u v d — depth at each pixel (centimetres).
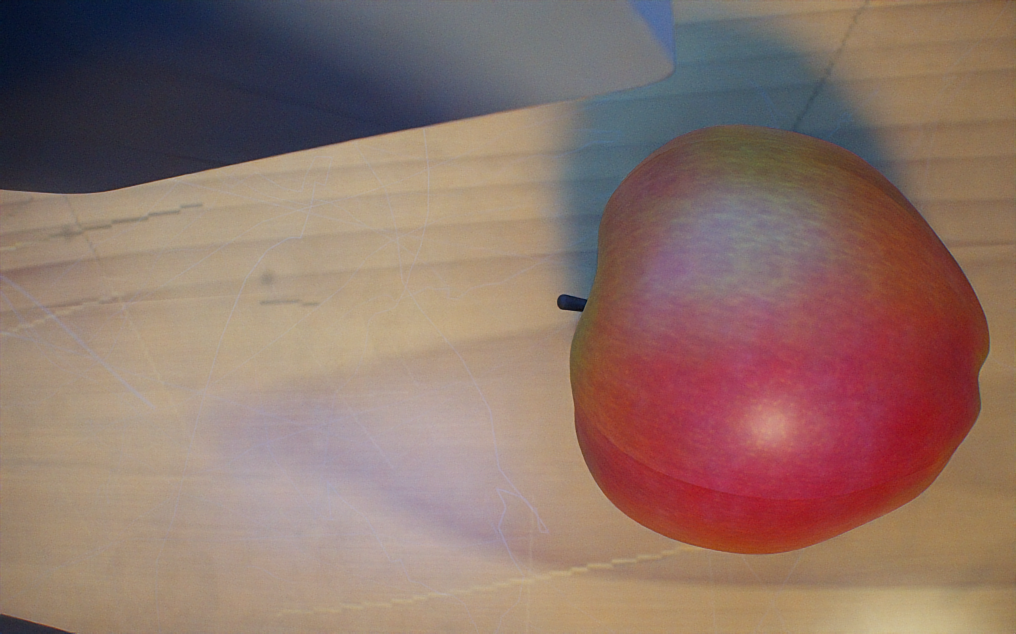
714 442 13.6
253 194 22.3
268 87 5.9
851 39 18.9
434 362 21.6
